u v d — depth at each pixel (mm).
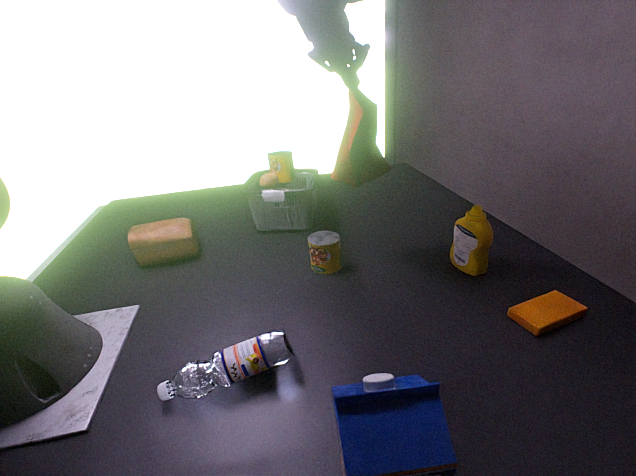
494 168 1116
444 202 1192
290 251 960
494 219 1051
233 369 541
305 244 991
